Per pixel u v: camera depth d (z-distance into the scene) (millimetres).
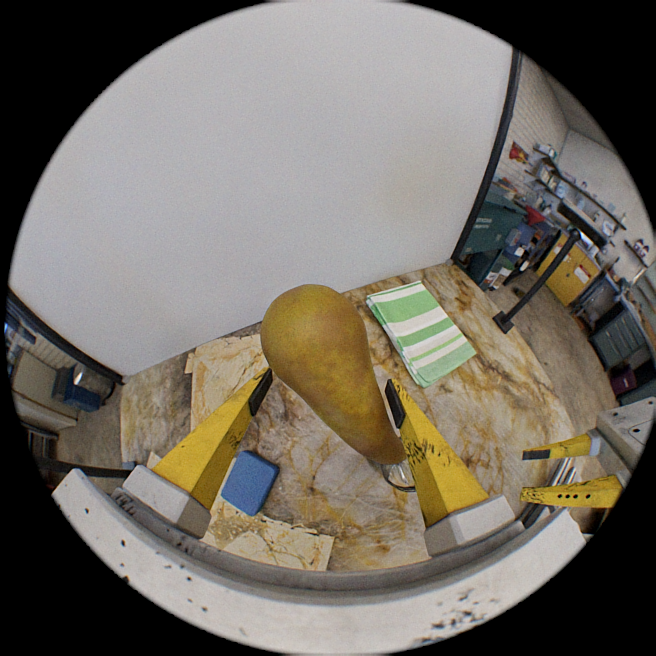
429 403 294
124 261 148
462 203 343
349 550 152
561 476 123
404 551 143
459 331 367
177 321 281
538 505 107
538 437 214
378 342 367
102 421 656
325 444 260
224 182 162
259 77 71
